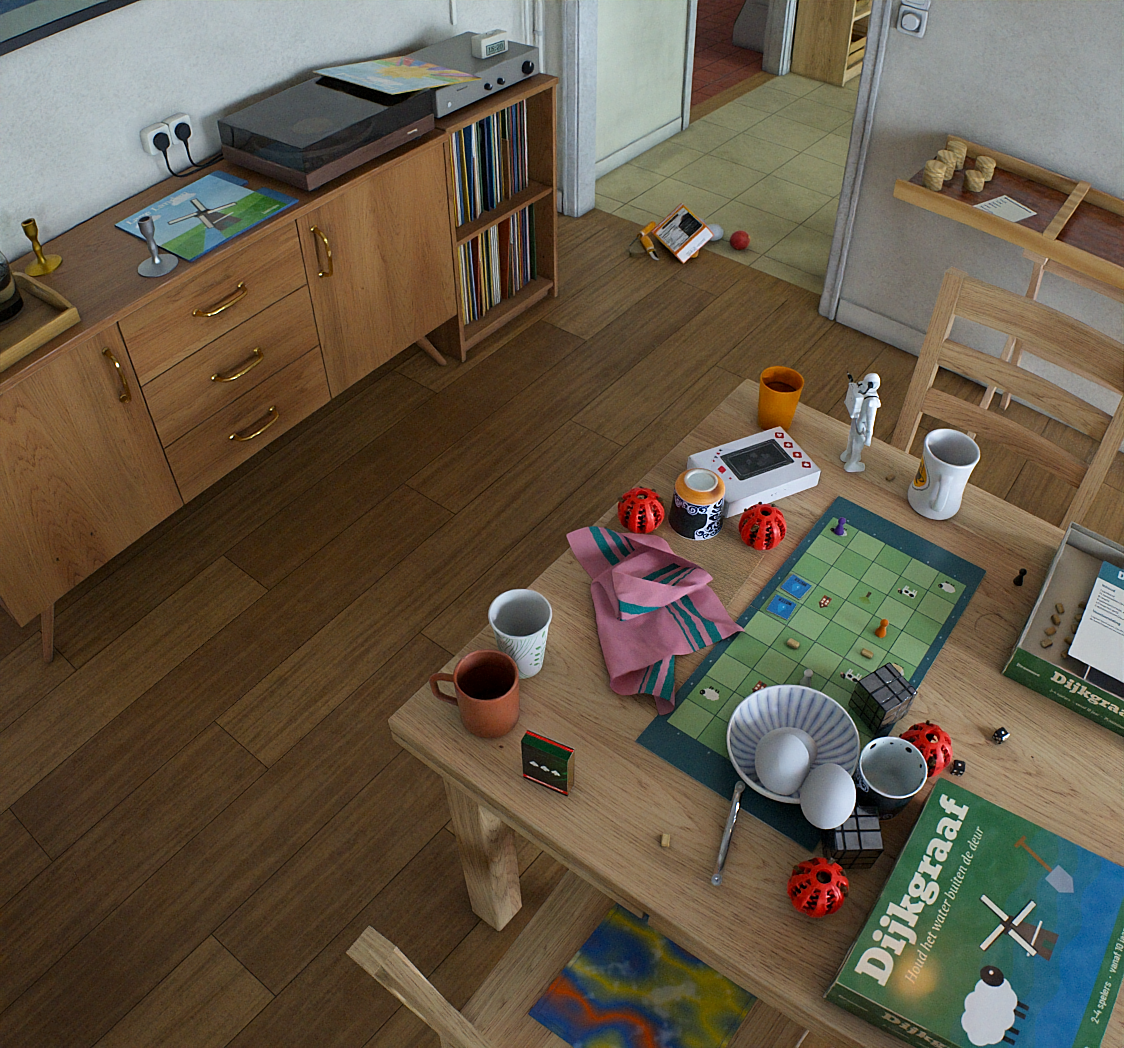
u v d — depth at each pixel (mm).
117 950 1722
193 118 2258
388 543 2466
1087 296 2500
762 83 4586
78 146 2038
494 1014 1251
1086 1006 897
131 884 1822
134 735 2069
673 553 1384
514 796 1171
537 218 3043
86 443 1963
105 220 2140
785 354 3000
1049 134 2297
